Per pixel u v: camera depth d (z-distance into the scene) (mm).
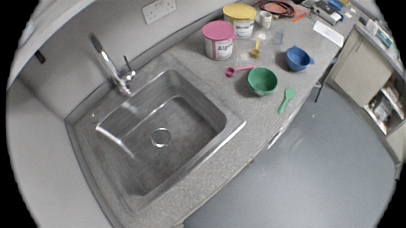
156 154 783
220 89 706
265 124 629
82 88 630
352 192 1199
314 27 879
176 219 505
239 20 731
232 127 630
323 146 1450
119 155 771
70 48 479
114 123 738
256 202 1304
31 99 403
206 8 817
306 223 1161
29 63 360
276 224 1199
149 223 499
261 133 615
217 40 665
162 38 778
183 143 799
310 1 1049
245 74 731
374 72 1063
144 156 781
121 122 766
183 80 770
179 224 1167
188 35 862
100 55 382
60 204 289
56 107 567
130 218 506
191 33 865
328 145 1448
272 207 1270
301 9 977
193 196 537
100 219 417
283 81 706
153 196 539
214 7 845
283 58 764
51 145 419
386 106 1143
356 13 1044
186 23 809
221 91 701
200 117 849
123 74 745
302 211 1217
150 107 845
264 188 1349
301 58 725
